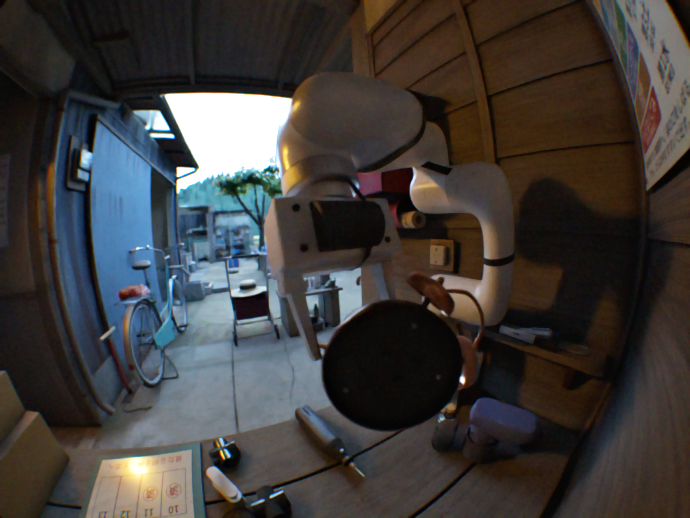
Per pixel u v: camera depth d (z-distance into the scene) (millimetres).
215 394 1232
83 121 671
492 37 319
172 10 578
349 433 351
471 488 205
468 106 448
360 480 251
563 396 300
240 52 1093
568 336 308
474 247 510
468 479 222
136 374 894
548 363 340
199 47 924
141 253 1746
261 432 342
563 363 262
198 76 1174
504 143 389
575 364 242
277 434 341
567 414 282
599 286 253
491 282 289
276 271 171
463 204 299
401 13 527
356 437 341
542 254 358
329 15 949
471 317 334
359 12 718
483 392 415
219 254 8292
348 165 189
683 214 55
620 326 211
